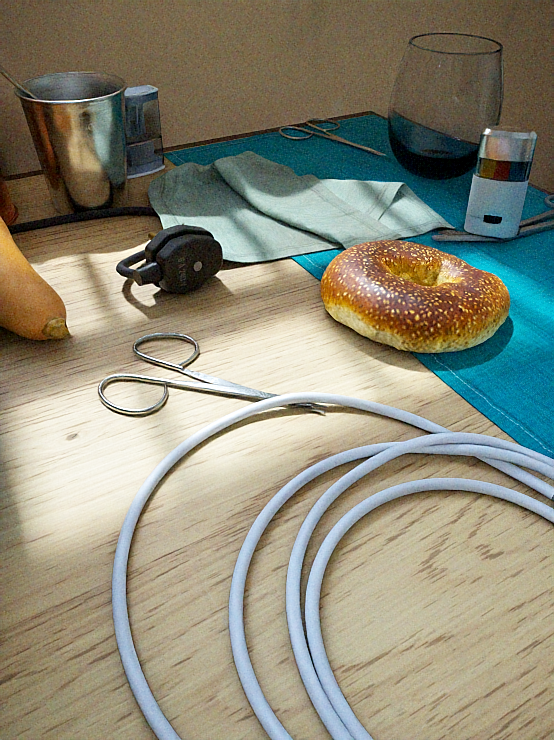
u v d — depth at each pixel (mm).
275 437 301
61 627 225
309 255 436
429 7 674
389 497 269
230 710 204
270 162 563
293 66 631
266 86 628
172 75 575
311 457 291
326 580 242
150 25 542
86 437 298
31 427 303
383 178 541
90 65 535
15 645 220
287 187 510
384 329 342
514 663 218
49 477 279
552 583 242
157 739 197
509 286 407
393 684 212
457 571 246
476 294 352
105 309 382
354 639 224
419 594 238
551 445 298
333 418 311
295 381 333
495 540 257
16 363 340
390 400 322
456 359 348
